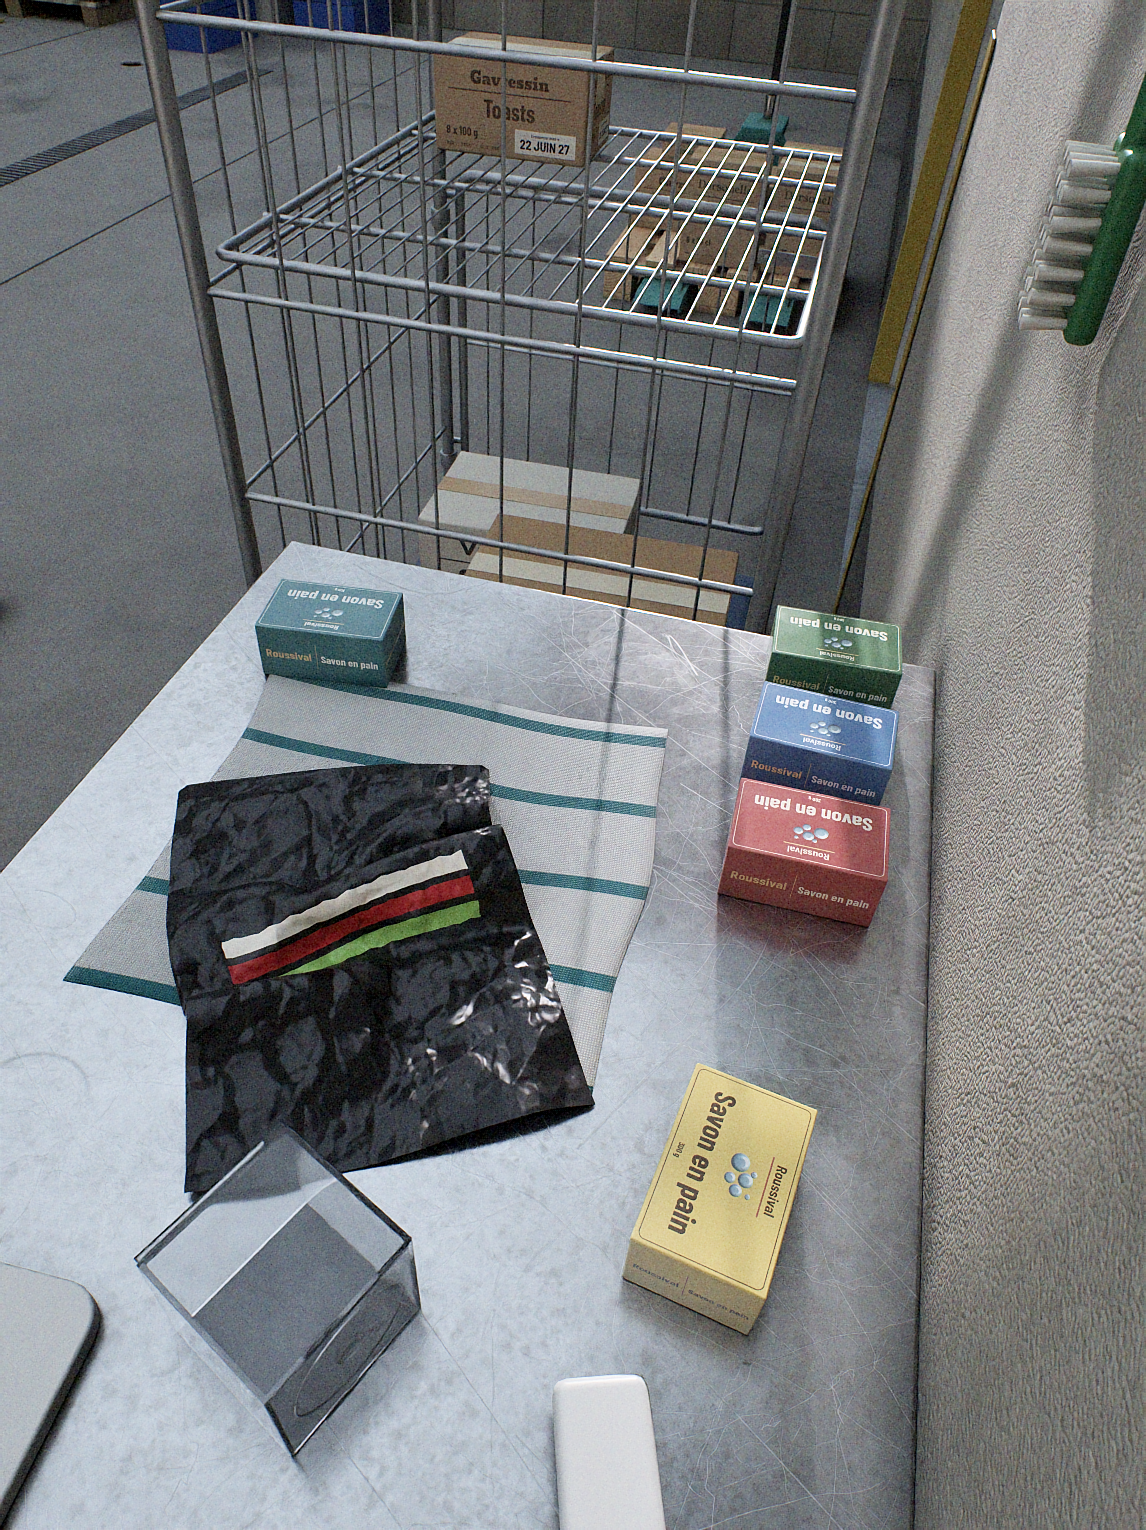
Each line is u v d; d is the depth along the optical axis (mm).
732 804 715
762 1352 469
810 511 2687
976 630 712
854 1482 435
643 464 1193
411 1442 437
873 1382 462
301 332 3334
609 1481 404
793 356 3390
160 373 3074
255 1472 427
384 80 5860
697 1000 600
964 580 801
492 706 774
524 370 3213
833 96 910
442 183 1419
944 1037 554
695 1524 422
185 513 2534
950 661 783
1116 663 417
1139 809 361
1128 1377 281
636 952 622
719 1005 598
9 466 2651
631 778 727
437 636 833
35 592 2275
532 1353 464
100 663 2115
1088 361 571
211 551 2422
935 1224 493
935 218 2921
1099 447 512
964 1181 463
